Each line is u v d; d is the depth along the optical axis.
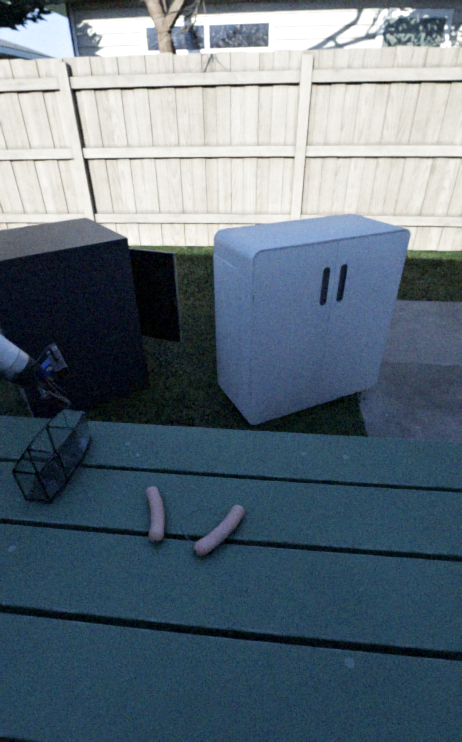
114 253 1.835
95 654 0.528
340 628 0.550
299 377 1.970
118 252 1.844
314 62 3.599
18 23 6.062
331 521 0.696
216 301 1.958
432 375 2.382
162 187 4.345
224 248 1.730
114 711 0.476
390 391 2.254
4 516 0.715
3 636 0.547
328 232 1.727
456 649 0.525
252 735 0.455
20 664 0.519
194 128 3.990
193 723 0.466
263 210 4.370
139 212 4.518
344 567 0.625
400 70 3.530
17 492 0.760
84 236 1.872
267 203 4.325
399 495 0.740
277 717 0.469
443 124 3.753
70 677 0.506
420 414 2.079
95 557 0.646
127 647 0.535
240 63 3.670
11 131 4.184
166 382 2.364
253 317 1.669
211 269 4.048
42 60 3.810
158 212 4.485
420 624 0.552
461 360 2.520
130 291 1.968
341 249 1.680
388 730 0.456
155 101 3.906
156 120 3.996
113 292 1.919
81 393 2.071
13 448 0.862
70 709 0.478
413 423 2.020
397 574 0.613
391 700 0.480
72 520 0.706
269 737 0.454
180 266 4.113
